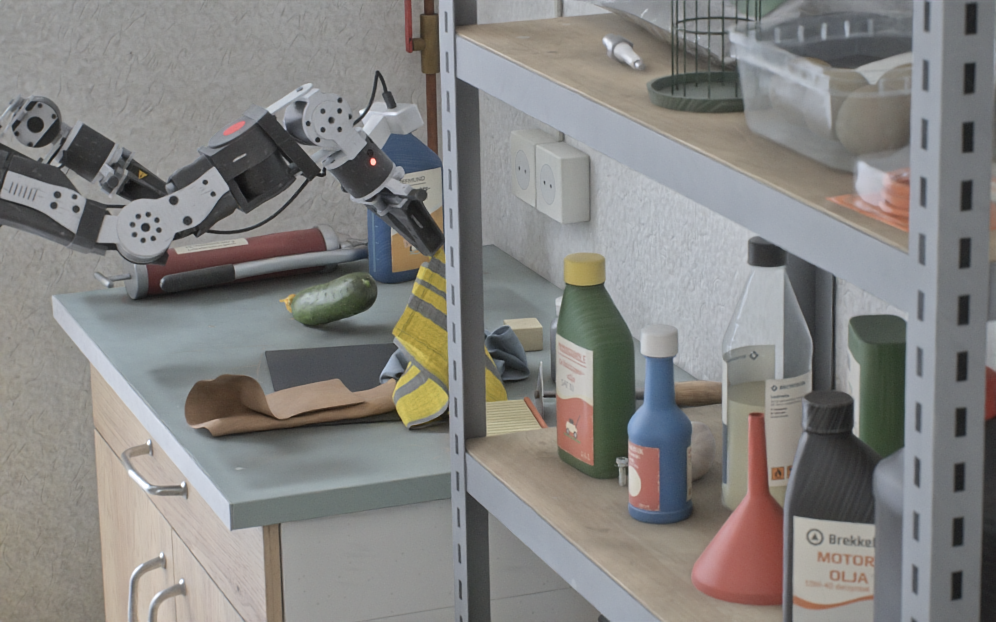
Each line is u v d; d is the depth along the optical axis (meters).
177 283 3.507
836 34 2.556
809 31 2.569
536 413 2.984
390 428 3.033
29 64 3.697
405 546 2.919
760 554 2.349
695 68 2.340
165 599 3.219
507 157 3.699
